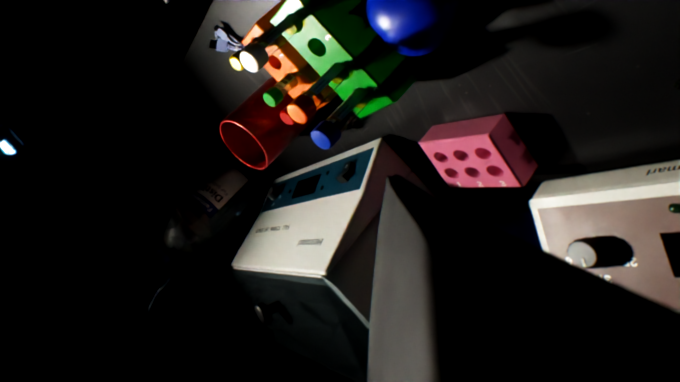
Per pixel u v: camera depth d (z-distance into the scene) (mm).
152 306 1001
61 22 3941
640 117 285
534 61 310
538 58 307
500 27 312
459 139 368
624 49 267
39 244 61
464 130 371
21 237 58
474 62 344
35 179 59
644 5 247
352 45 356
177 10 2344
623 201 290
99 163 72
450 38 345
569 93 308
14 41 5401
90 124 5895
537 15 290
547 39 295
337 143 550
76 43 4030
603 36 271
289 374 956
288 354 1025
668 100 268
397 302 56
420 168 470
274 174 743
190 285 2292
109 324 82
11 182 55
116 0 2810
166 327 217
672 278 268
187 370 203
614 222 296
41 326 64
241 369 200
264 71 562
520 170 353
